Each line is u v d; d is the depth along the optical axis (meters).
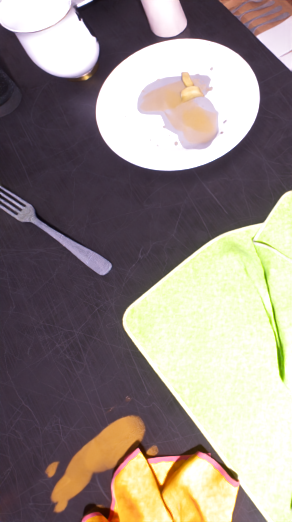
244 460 0.307
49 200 0.403
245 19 0.923
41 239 0.385
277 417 0.319
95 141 0.433
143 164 0.392
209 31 0.501
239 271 0.369
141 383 0.331
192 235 0.386
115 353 0.341
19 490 0.301
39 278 0.369
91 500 0.298
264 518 0.293
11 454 0.311
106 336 0.347
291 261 0.368
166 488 0.291
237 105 0.434
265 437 0.313
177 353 0.340
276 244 0.380
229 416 0.320
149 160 0.398
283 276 0.355
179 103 0.444
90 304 0.359
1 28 0.505
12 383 0.332
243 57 0.483
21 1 0.410
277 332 0.338
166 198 0.403
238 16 0.913
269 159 0.422
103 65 0.479
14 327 0.351
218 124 0.432
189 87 0.433
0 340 0.346
